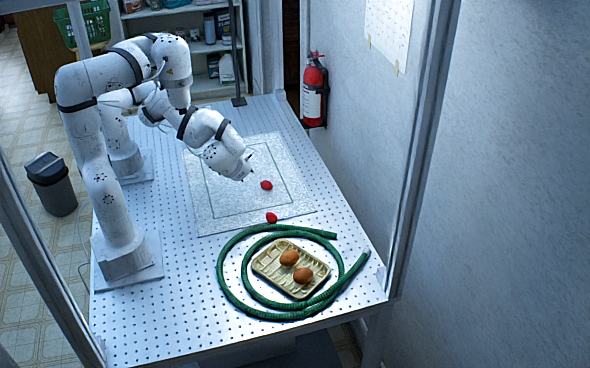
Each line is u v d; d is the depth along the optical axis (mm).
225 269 1233
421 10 1051
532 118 761
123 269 1181
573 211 700
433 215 1174
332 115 1858
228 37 3487
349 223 1373
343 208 1425
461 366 1143
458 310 1120
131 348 1038
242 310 1130
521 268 854
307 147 1683
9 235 702
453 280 1123
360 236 1331
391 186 1406
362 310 1143
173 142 1710
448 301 1165
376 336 1269
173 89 1028
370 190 1587
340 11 1563
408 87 1187
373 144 1490
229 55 3596
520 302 870
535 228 798
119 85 949
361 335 1919
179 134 1265
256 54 3382
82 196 2775
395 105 1281
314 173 1563
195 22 3632
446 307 1180
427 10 738
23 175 2940
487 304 988
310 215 1401
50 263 792
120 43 980
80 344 920
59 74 887
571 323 734
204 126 1253
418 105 840
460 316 1114
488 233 947
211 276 1214
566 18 643
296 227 1337
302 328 1110
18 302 2133
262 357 1675
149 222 1374
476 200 972
